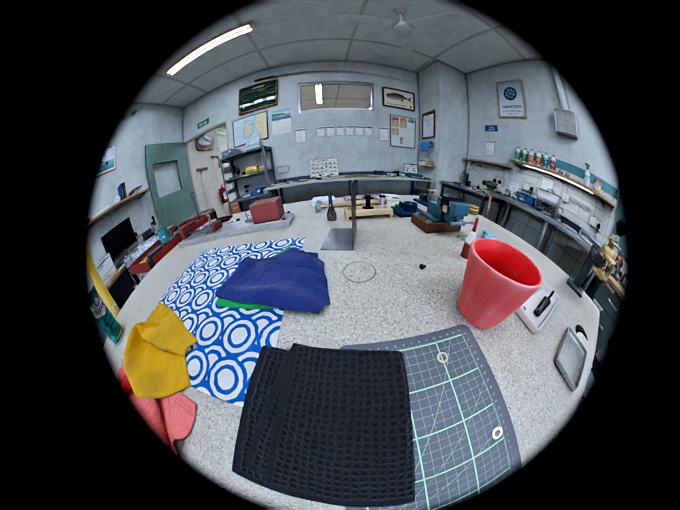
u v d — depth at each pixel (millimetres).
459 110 1424
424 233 407
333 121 1832
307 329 177
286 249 340
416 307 203
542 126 477
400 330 174
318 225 467
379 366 125
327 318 192
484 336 145
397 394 99
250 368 120
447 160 1876
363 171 2353
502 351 118
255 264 265
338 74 1373
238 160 1791
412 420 82
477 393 87
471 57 556
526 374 76
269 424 69
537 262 262
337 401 97
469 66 769
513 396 64
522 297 98
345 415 85
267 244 371
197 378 83
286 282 225
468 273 161
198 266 284
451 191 2168
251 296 184
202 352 116
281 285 215
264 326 173
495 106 943
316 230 435
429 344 151
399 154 2279
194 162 1652
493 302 125
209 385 84
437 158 1879
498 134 1146
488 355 121
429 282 244
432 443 56
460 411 77
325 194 2444
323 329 178
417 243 359
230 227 453
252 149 1535
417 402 97
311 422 78
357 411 89
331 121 1827
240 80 998
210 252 345
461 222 334
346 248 342
